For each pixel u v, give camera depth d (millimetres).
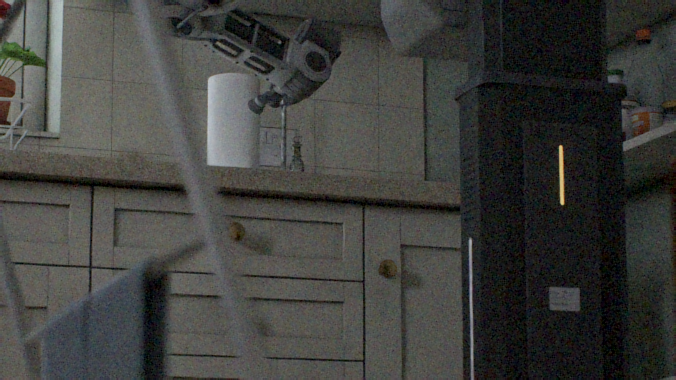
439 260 2928
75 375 1050
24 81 3475
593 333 2194
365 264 2869
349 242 2865
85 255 2699
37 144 3290
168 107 778
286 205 2836
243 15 2721
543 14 2269
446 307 2918
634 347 3394
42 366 1161
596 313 2201
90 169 2686
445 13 2352
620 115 2285
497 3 2252
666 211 3306
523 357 2158
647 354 3344
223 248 773
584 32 2285
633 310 3407
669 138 2951
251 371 769
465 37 2410
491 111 2213
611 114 2260
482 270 2184
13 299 1274
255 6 3456
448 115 3628
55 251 2683
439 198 2896
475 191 2216
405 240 2903
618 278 2222
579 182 2224
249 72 3473
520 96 2219
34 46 3494
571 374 2174
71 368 1062
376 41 3588
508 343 2154
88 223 2710
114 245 2727
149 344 923
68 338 1075
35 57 3345
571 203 2215
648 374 3336
